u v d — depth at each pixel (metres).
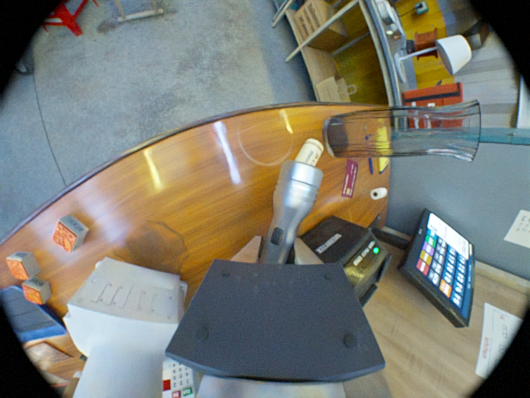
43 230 0.054
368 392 0.105
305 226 0.237
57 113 0.302
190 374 0.113
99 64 0.362
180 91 0.711
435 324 0.143
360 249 0.165
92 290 0.062
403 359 0.127
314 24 0.585
